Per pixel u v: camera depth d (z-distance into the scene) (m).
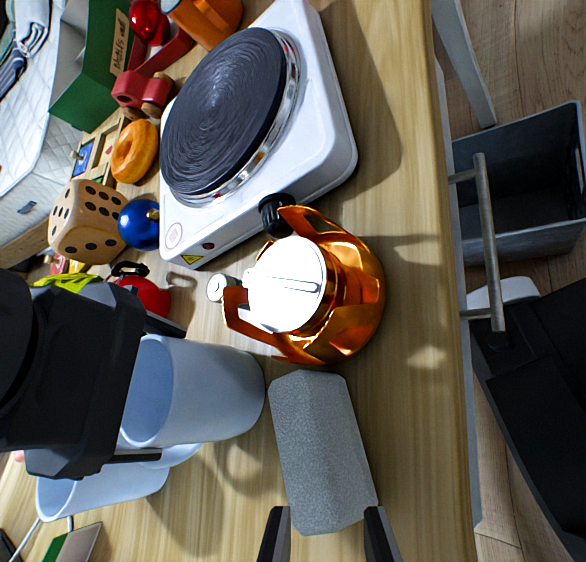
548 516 0.619
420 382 0.250
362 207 0.311
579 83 0.912
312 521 0.210
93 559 0.427
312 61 0.332
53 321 0.197
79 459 0.206
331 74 0.347
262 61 0.351
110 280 0.564
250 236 0.379
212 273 0.415
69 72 0.780
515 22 1.047
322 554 0.262
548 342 0.670
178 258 0.401
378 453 0.256
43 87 1.754
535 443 0.640
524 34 1.022
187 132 0.407
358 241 0.300
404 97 0.311
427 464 0.235
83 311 0.214
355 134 0.335
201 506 0.344
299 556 0.272
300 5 0.365
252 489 0.313
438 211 0.271
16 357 0.163
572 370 0.650
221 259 0.411
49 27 1.847
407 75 0.314
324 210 0.336
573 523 0.598
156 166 0.558
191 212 0.397
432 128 0.291
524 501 0.783
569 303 0.675
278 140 0.334
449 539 0.217
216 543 0.323
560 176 0.848
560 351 0.667
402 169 0.296
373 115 0.327
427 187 0.280
